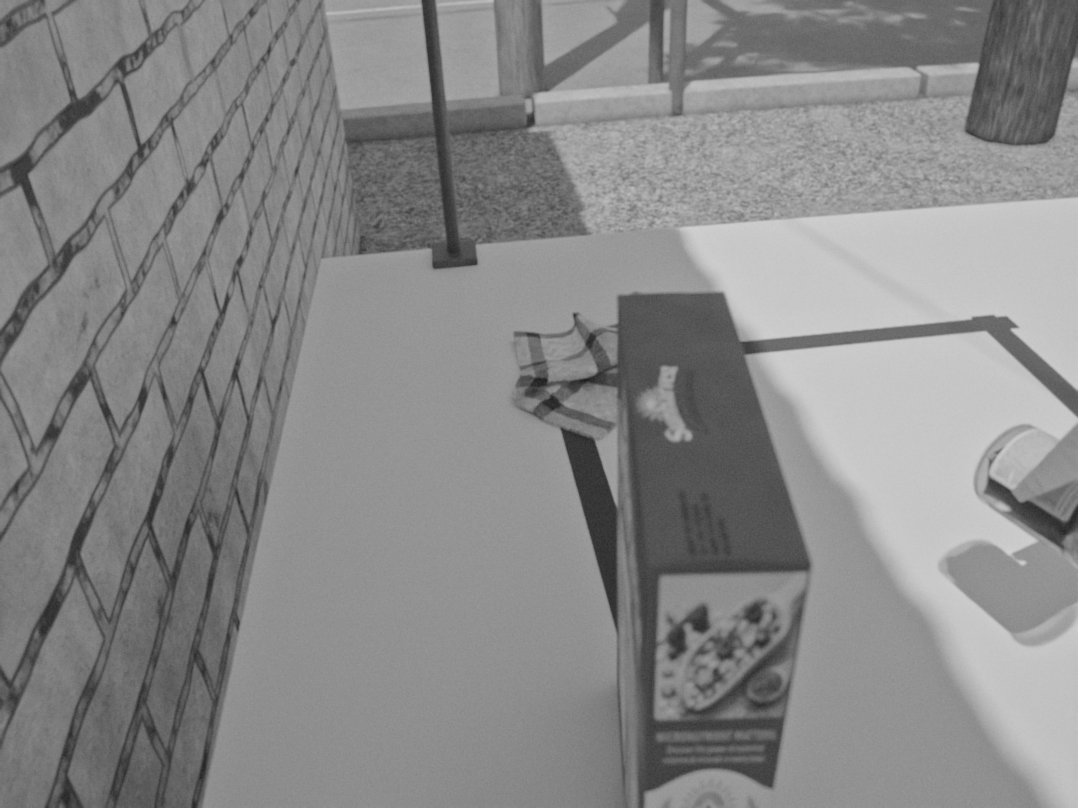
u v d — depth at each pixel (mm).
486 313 1102
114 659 799
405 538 774
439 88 1105
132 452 899
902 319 1045
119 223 925
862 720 602
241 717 627
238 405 1339
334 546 770
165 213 1082
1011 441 563
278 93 1935
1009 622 664
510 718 618
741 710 347
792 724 602
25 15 744
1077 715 594
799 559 307
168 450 1008
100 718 756
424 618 697
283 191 1884
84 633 745
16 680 627
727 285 1135
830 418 890
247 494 1337
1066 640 647
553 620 690
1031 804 543
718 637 325
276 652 675
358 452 880
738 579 309
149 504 931
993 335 1006
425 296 1148
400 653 670
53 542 709
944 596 689
